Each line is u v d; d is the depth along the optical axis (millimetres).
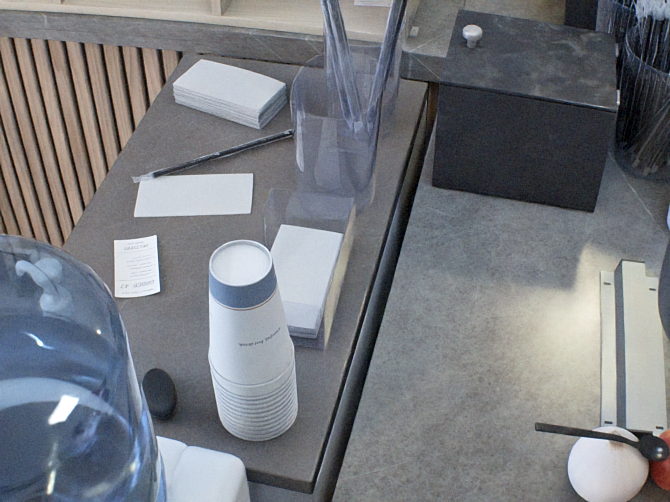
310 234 1191
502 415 1006
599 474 878
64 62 1760
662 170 1305
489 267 1168
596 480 879
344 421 1134
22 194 2088
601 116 1125
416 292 1139
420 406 1017
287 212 1257
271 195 1282
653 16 1154
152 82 1745
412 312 1116
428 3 1639
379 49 1531
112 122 1846
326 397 1040
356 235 1225
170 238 1223
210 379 1058
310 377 1060
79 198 2031
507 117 1164
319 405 1032
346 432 1170
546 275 1157
